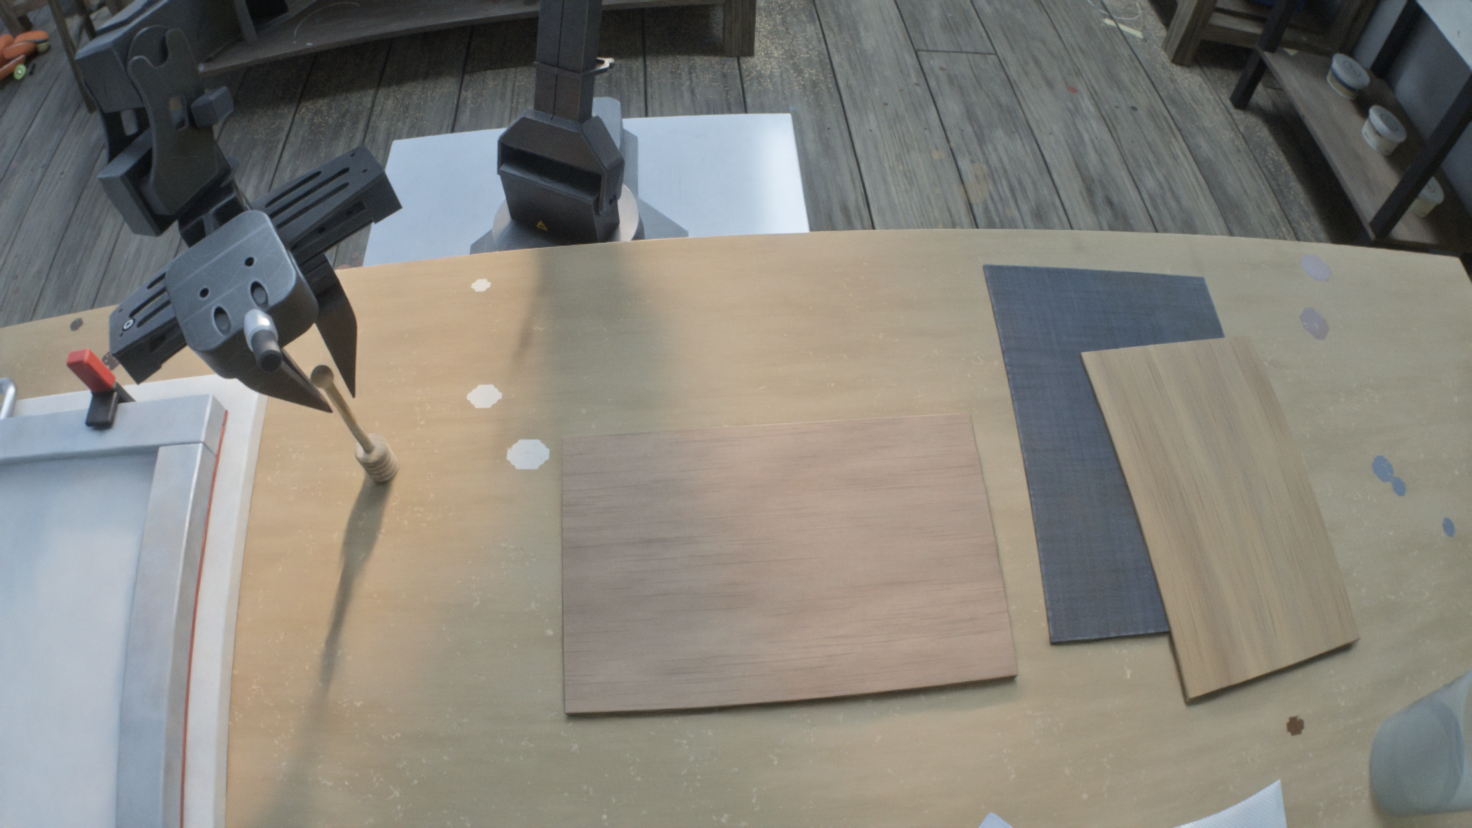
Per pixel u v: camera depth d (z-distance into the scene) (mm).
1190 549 471
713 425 521
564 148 637
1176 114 1904
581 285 568
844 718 443
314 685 452
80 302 1701
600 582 473
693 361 541
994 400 526
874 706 446
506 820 421
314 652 461
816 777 430
